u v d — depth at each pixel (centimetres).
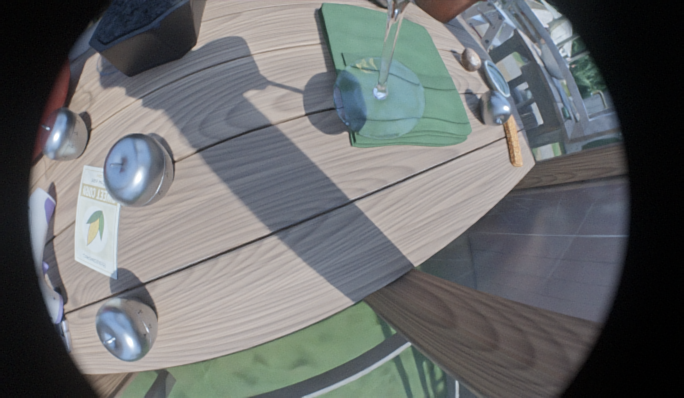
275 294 16.7
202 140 15.8
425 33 23.2
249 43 17.3
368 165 19.9
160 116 14.5
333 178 18.8
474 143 25.3
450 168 23.2
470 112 25.9
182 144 15.2
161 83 14.5
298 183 17.9
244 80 17.1
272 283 16.7
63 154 7.8
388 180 20.4
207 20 16.1
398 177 20.7
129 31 7.7
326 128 19.0
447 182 22.8
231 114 16.6
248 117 17.0
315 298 17.6
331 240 18.4
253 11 17.6
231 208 16.2
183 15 10.4
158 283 13.6
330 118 19.2
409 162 21.3
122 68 10.7
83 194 11.0
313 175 18.3
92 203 11.5
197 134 15.6
